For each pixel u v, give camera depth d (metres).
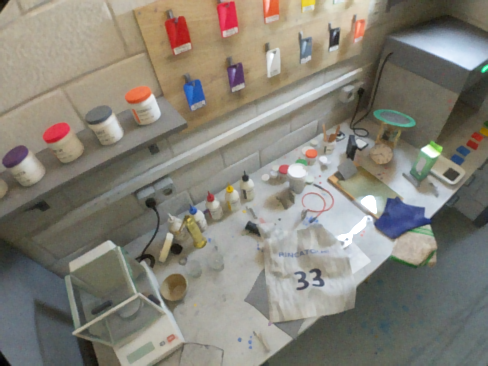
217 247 1.040
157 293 0.875
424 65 1.056
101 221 0.983
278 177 1.274
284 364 1.485
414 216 1.051
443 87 1.035
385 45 1.167
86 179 0.840
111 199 0.919
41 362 0.602
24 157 0.561
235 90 0.899
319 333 1.579
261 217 1.134
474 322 1.466
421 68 1.075
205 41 0.765
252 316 0.877
